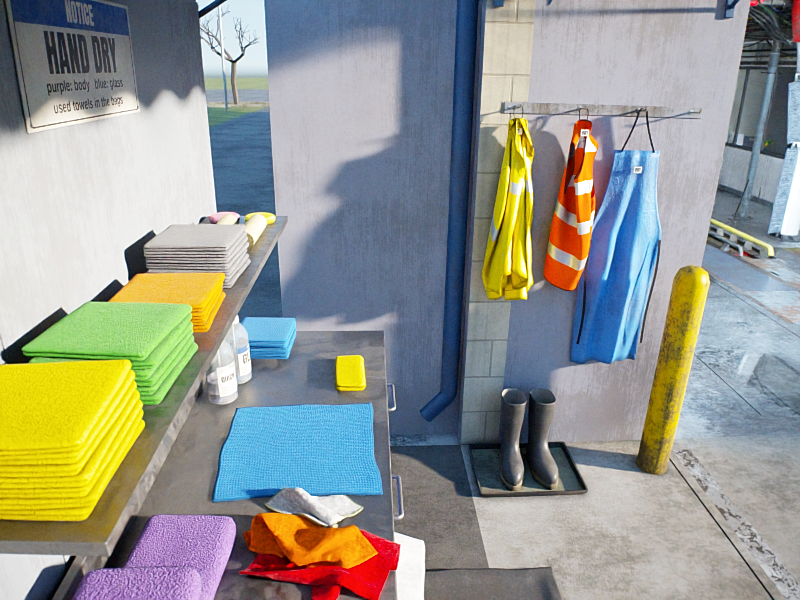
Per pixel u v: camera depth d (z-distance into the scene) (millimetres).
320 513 1262
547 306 2772
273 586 1107
